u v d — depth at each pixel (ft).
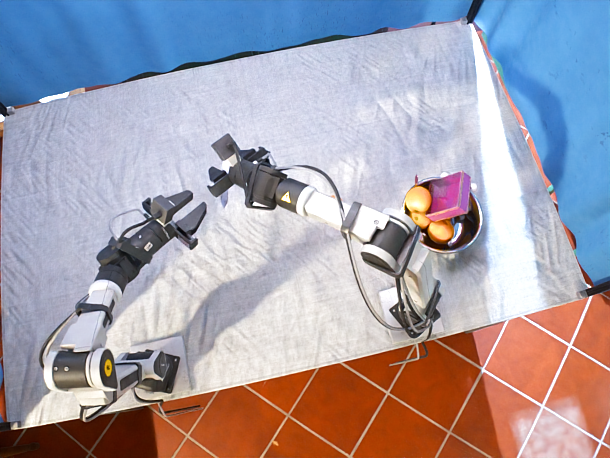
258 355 3.597
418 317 2.961
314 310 3.715
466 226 3.907
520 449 5.974
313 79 4.460
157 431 6.071
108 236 3.926
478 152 4.192
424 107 4.353
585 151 3.521
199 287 3.778
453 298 3.743
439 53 4.572
